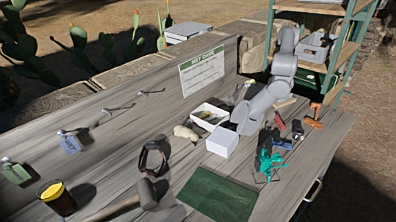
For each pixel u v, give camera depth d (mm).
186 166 869
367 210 1492
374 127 2125
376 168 1752
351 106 2418
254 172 818
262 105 721
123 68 1253
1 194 708
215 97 1258
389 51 3447
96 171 887
